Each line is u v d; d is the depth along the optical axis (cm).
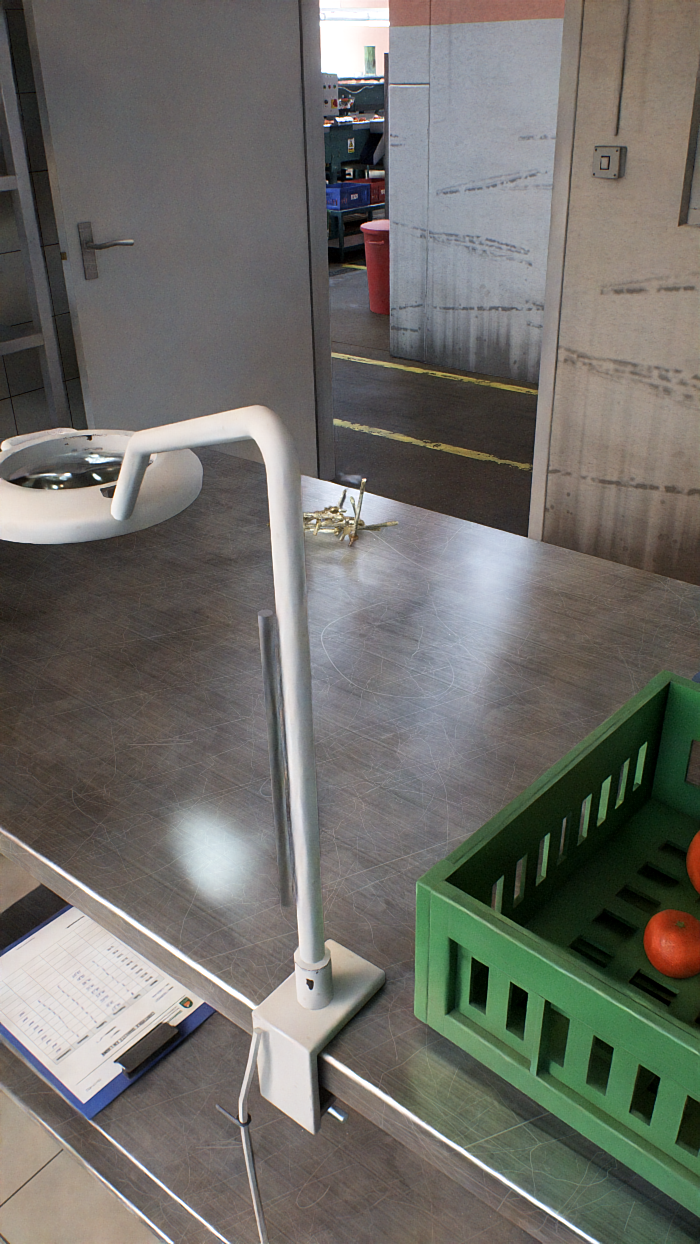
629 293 271.6
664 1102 50.5
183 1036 135.0
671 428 279.7
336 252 810.1
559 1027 61.0
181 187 288.8
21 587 118.5
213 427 50.1
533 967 52.3
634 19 242.3
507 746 88.8
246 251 314.8
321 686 98.1
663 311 267.6
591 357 286.4
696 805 76.8
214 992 67.6
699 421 273.7
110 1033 135.5
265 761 87.8
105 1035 135.2
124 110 267.2
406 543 126.5
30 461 82.0
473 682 98.0
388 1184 116.5
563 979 51.0
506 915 65.3
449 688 97.2
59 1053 132.8
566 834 69.1
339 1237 111.3
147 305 293.2
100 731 92.3
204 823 80.8
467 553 123.5
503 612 110.2
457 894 55.7
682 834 75.9
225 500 140.4
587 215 270.1
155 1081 129.3
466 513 358.2
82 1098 126.9
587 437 297.7
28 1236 139.0
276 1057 63.5
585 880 71.9
